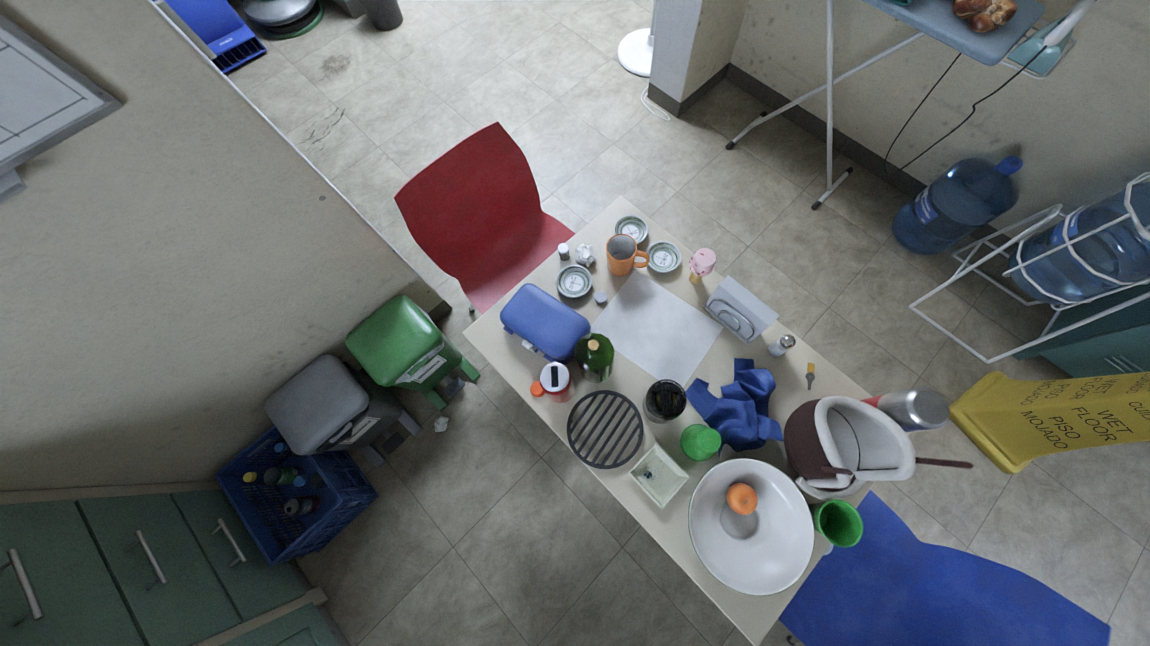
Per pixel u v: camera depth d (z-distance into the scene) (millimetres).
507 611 1445
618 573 1479
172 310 955
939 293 1833
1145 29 1177
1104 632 722
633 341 1010
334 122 2249
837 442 872
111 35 614
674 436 931
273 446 1520
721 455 915
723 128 2183
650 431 935
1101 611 1413
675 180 2072
